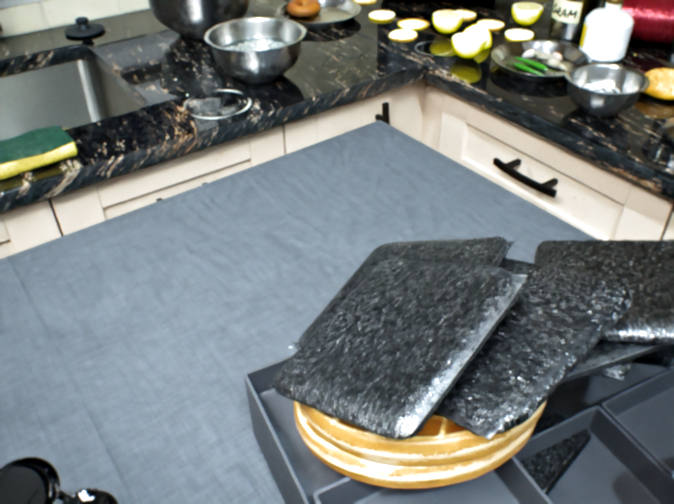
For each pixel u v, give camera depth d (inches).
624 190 34.87
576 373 14.29
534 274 16.11
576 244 19.07
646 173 32.22
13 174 32.27
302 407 16.26
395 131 39.86
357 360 15.09
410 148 38.05
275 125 38.80
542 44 44.66
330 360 15.66
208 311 26.92
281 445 17.67
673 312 14.75
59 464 21.10
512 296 14.57
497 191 34.05
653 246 18.14
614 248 18.41
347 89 40.66
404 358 14.27
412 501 16.11
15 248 34.18
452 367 13.47
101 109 51.24
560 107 37.74
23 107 48.21
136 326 26.28
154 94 40.35
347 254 29.90
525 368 13.57
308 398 15.03
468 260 17.26
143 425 22.29
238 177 35.72
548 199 40.28
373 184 34.86
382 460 14.43
